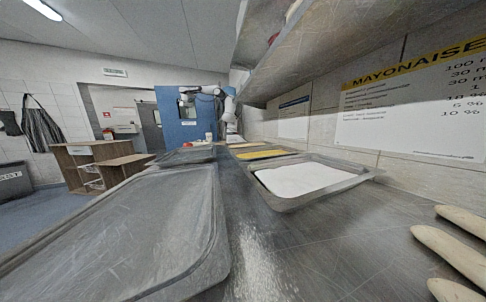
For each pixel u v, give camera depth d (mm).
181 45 1224
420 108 195
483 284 83
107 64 1359
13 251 113
